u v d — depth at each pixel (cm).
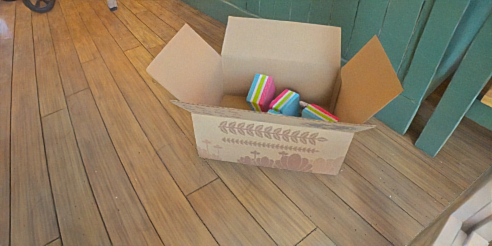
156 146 62.2
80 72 86.9
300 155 54.3
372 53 55.2
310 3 74.9
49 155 58.4
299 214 49.9
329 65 65.9
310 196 52.9
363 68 55.8
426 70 54.2
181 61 56.0
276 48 68.0
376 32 61.7
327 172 56.7
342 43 71.7
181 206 50.6
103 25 118.8
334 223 48.3
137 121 69.3
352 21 66.1
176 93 50.5
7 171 54.2
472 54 44.8
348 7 65.2
